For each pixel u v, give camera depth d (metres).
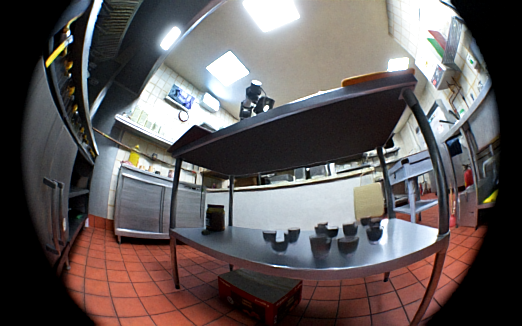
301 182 1.471
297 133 0.523
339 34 1.496
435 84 0.521
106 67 0.868
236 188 1.908
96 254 0.274
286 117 0.429
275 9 1.243
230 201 1.076
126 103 1.324
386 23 0.948
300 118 0.432
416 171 0.735
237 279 0.502
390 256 0.158
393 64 1.615
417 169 0.732
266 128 0.490
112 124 1.124
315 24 1.427
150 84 1.700
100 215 0.746
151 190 1.177
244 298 0.378
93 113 0.839
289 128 0.490
